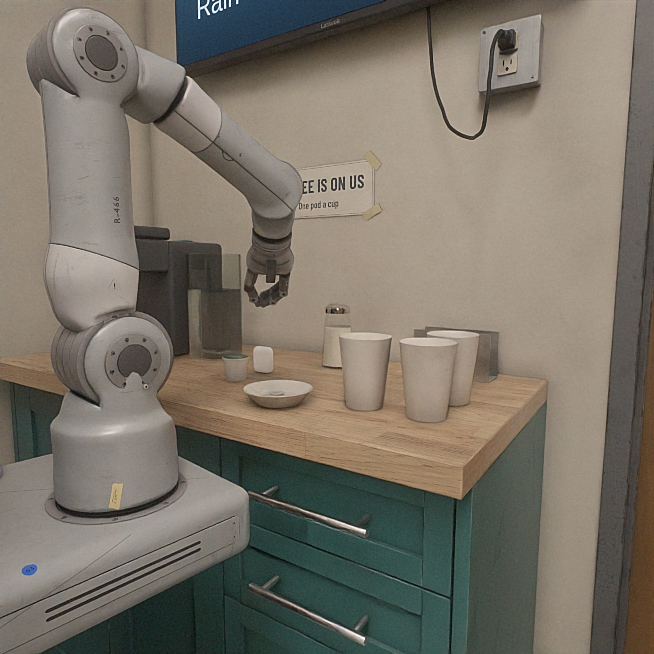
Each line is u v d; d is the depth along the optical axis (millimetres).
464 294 1025
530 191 936
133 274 514
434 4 955
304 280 1245
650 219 877
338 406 762
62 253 484
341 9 1032
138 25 1456
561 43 885
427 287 1068
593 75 863
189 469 631
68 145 475
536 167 927
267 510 756
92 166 482
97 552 457
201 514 534
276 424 677
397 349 1121
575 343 919
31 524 495
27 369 1044
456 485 542
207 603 856
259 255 757
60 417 523
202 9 1244
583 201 890
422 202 1056
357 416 711
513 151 946
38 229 1261
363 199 1129
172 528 508
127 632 1003
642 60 817
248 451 767
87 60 465
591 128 872
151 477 525
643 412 936
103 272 489
